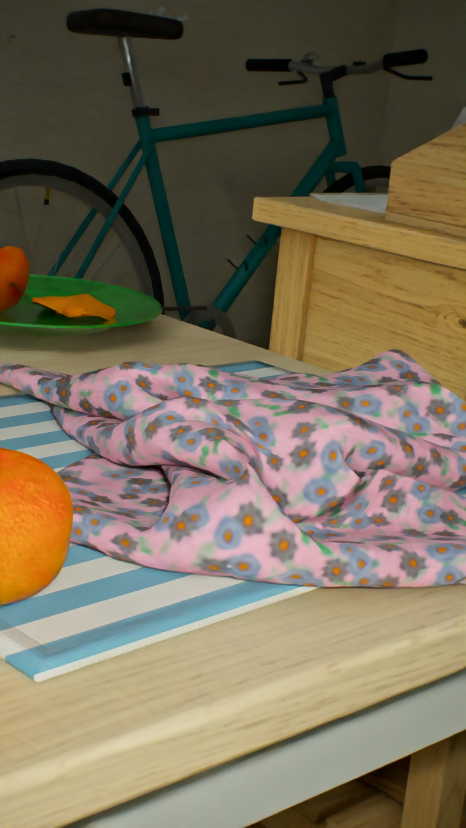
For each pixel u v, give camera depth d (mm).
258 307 3592
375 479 522
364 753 528
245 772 479
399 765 1269
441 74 3562
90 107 3045
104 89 3058
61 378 611
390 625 450
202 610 442
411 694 539
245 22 3291
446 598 477
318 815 1255
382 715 529
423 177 1058
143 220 3240
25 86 2913
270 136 3452
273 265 3587
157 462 527
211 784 467
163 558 459
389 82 3702
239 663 411
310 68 3163
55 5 2910
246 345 855
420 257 1043
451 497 550
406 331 1099
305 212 1133
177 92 3205
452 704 563
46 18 2903
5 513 405
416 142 3654
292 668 411
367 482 514
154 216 3260
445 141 1036
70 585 452
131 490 544
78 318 863
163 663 406
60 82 2972
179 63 3185
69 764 348
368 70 3035
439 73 3566
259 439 510
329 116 3085
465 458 554
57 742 355
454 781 1129
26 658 396
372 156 3738
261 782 487
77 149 3052
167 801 454
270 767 488
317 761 507
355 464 523
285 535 453
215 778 468
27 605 433
